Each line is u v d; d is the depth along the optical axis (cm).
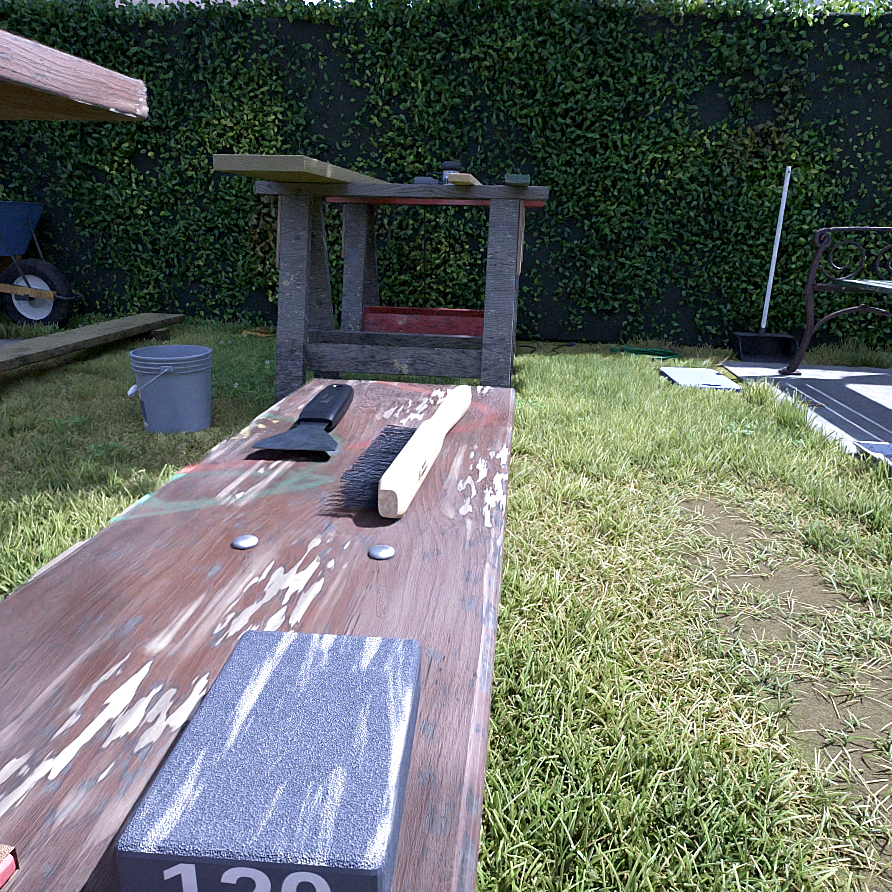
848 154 346.8
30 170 396.0
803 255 363.2
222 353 320.8
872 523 151.8
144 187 391.7
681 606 120.1
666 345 369.1
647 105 350.8
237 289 403.5
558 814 73.2
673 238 368.0
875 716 93.9
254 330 391.6
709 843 69.5
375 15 351.0
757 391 253.1
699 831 72.4
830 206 354.8
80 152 387.4
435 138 367.2
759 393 256.4
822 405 257.8
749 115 345.8
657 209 362.6
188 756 19.8
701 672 102.3
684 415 222.8
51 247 410.1
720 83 339.0
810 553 140.8
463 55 350.5
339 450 55.1
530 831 72.0
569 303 384.7
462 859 19.9
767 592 125.5
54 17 371.0
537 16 345.3
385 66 359.6
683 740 87.4
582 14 336.4
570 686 92.2
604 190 360.9
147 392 204.6
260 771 19.4
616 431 206.1
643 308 380.8
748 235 356.2
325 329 248.4
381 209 381.4
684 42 338.4
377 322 296.1
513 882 63.3
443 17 350.2
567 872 69.1
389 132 365.5
